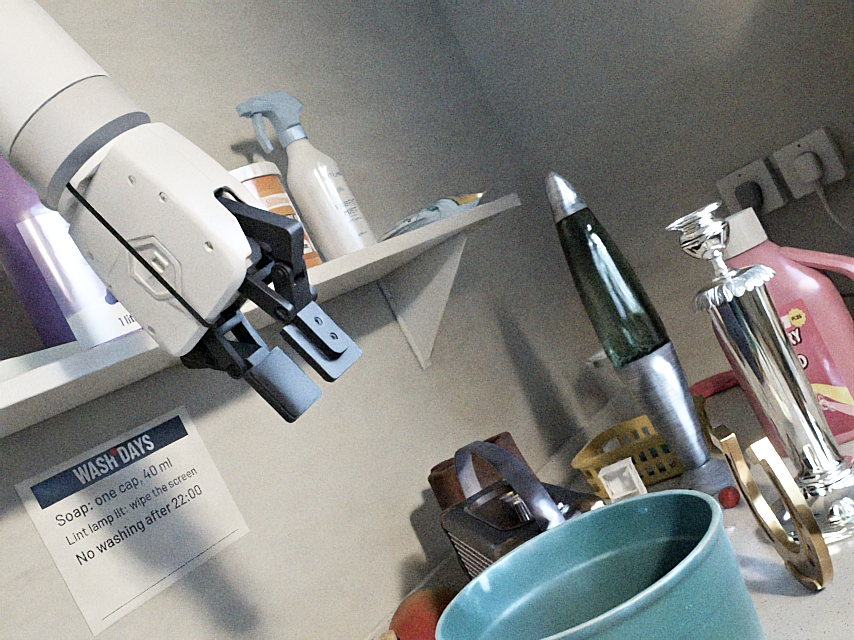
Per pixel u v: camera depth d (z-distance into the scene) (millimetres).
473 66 1706
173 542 886
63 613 785
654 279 1644
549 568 614
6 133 484
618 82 1572
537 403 1457
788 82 1432
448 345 1337
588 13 1564
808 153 1394
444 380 1300
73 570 803
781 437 837
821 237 1475
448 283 1214
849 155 1418
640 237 1634
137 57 1086
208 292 486
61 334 765
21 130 482
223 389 1001
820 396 992
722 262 832
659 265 1631
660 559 592
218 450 967
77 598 797
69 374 660
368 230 1093
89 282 779
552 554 614
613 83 1577
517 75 1665
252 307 816
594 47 1576
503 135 1703
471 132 1618
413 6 1628
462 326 1381
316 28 1381
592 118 1615
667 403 1061
